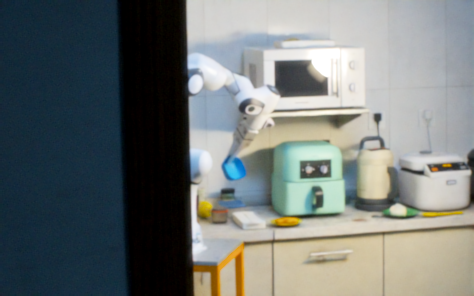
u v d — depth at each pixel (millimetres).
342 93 5088
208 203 5153
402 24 5534
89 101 1267
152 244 1291
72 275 1286
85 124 1269
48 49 1250
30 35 1243
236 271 4643
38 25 1244
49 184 1268
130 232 1286
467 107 5668
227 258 4406
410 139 5615
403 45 5548
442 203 5165
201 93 5339
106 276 1296
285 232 4883
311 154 5065
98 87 1268
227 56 5347
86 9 1254
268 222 5045
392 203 5282
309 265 4953
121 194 1289
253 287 4904
